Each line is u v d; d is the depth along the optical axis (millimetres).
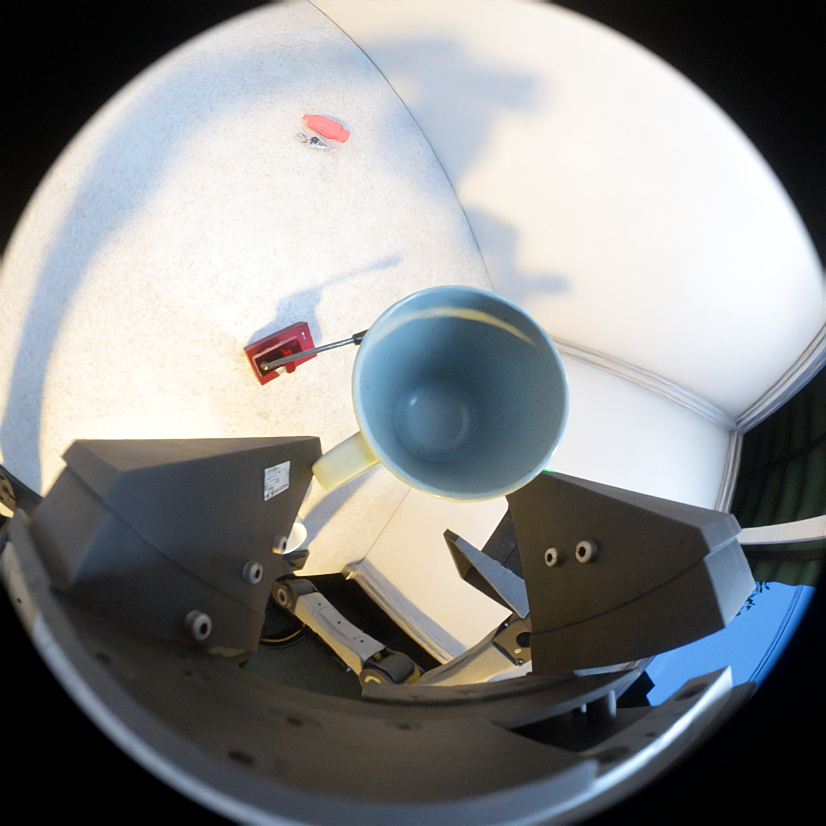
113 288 125
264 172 193
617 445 542
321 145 214
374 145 263
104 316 129
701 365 338
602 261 371
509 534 206
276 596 400
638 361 526
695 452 394
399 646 1833
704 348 301
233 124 112
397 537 760
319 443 106
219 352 278
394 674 252
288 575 452
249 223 225
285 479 73
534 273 542
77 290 80
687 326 309
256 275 271
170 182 112
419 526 742
